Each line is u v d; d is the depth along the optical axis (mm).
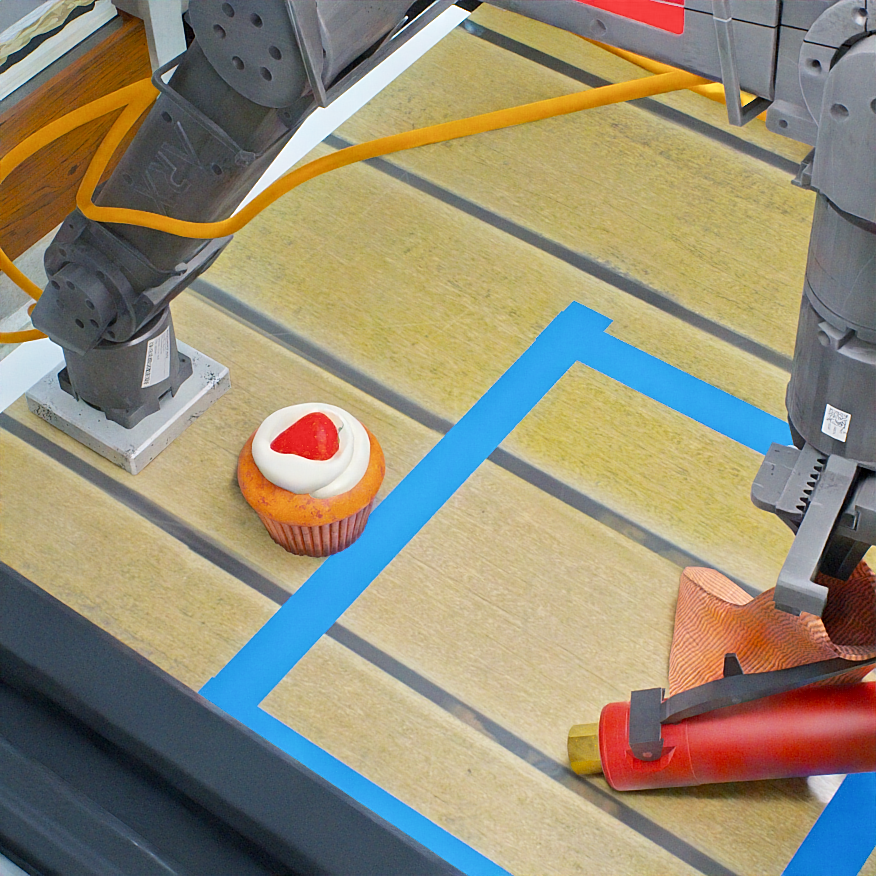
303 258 1069
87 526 940
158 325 931
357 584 914
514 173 1117
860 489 630
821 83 517
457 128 685
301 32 624
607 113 1154
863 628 756
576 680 876
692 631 859
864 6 491
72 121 746
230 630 896
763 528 935
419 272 1061
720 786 838
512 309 1040
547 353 1017
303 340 1025
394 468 964
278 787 139
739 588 895
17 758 141
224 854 141
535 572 918
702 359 1014
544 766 845
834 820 826
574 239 1078
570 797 834
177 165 764
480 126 678
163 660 885
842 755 778
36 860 136
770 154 1127
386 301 1045
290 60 642
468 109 1157
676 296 1046
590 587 912
